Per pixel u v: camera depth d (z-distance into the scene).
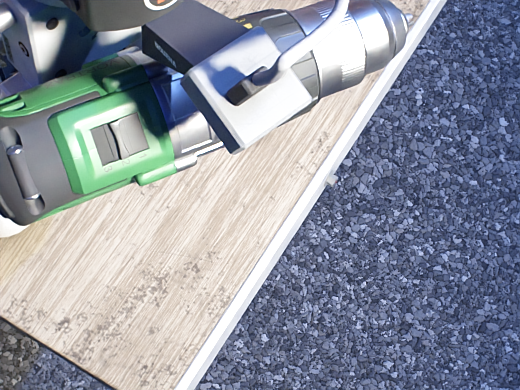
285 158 0.727
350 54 0.431
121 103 0.384
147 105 0.389
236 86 0.332
